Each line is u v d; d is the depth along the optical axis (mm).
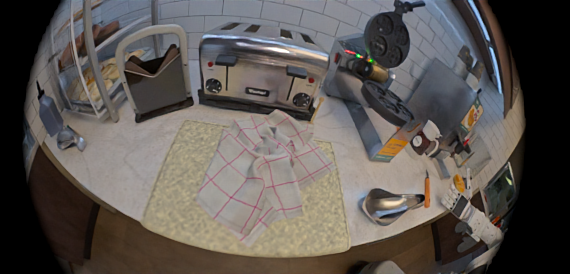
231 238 210
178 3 404
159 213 202
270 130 364
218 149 303
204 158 301
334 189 309
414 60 523
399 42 345
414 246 876
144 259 562
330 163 354
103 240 468
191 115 379
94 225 488
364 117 523
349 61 457
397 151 355
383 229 255
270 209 243
